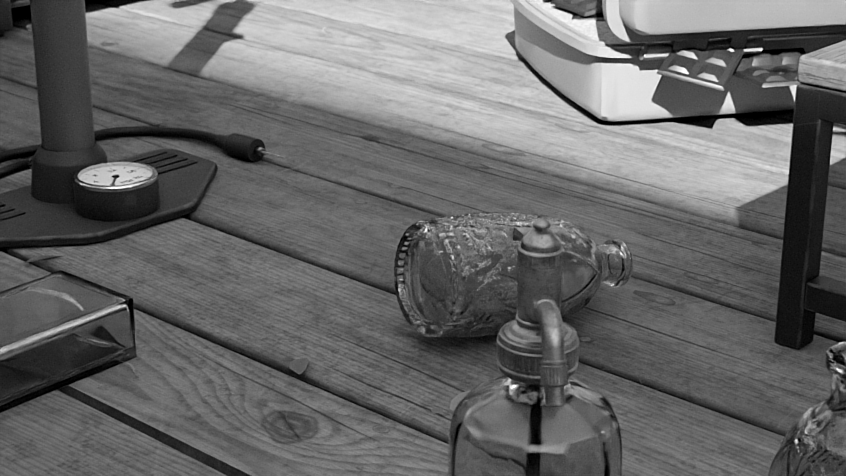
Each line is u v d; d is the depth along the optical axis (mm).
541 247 667
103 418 1004
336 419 1004
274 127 1575
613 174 1447
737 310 1164
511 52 1851
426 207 1366
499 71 1772
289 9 2048
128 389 1042
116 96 1680
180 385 1048
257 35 1920
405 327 1135
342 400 1028
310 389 1043
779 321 1102
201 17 2006
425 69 1779
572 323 1141
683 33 1502
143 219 1309
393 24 1976
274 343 1109
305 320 1145
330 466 949
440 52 1848
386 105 1648
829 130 1054
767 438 982
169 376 1060
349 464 951
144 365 1076
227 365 1076
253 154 1468
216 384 1050
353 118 1610
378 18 2006
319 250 1271
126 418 1012
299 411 1014
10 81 1729
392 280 1214
